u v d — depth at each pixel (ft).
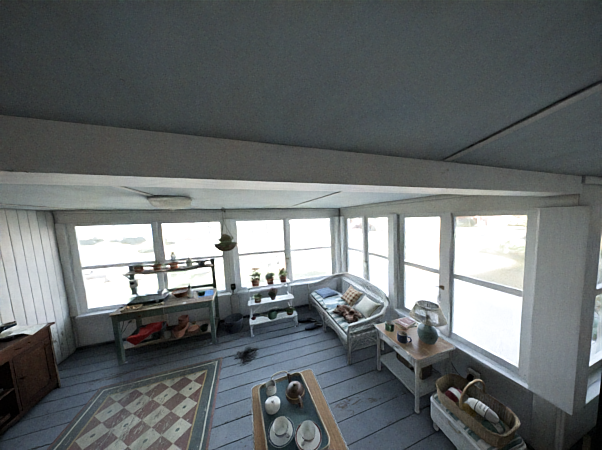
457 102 1.149
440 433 4.260
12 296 5.571
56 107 0.935
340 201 6.556
